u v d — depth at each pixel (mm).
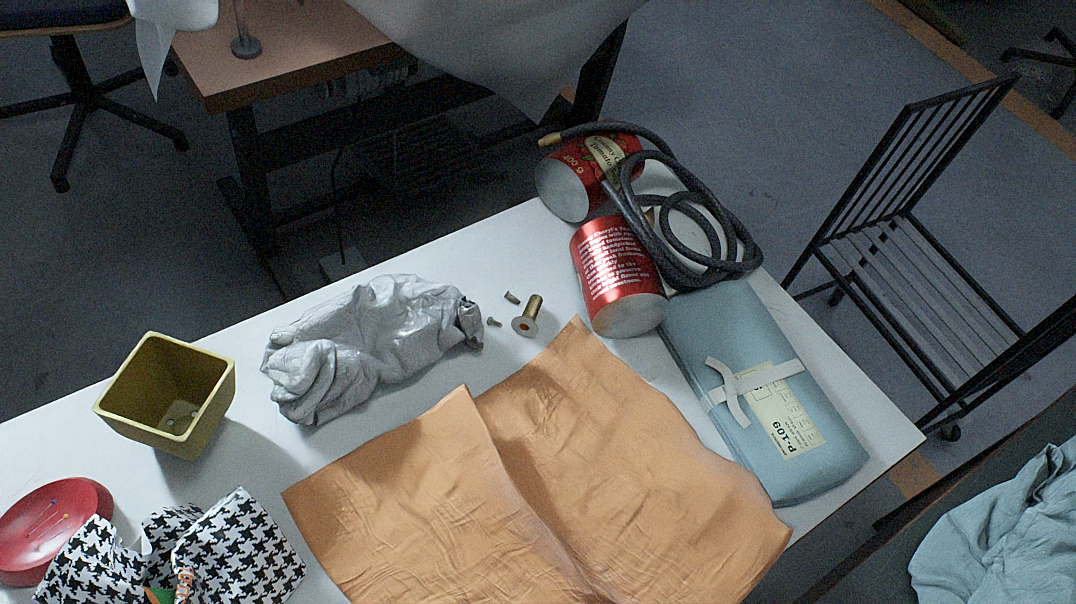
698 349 866
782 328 929
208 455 744
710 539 752
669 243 951
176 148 2117
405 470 758
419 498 745
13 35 1696
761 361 869
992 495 798
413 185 2008
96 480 717
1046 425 872
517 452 787
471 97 1883
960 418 1883
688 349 865
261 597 650
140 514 705
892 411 883
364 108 1703
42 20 1695
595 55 2045
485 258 927
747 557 736
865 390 894
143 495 715
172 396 763
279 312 845
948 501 824
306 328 763
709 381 845
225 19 1316
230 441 755
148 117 2092
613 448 804
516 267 925
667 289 938
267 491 733
